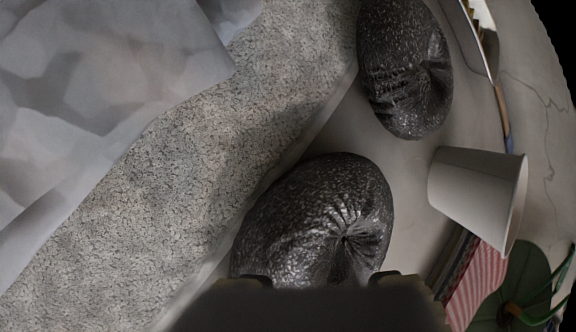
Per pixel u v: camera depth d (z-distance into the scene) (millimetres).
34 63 87
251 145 146
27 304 129
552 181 242
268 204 135
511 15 150
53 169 107
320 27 143
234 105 139
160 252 145
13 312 127
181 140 135
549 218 288
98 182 123
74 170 109
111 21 87
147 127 129
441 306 69
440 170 199
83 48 88
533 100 213
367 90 145
